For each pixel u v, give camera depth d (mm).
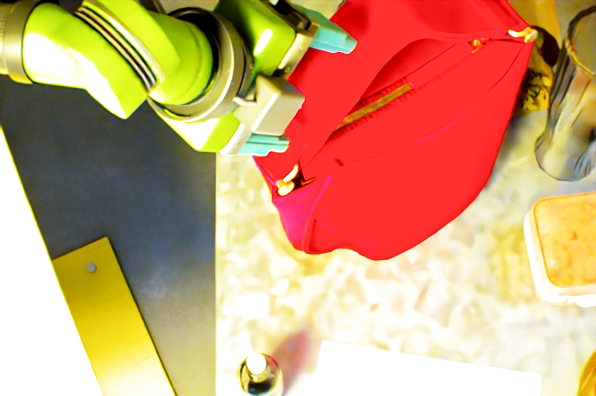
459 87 875
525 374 943
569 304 967
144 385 1812
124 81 530
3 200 1130
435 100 873
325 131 803
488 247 1002
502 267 992
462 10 826
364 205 889
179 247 1943
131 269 1926
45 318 1067
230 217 1026
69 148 2046
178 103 604
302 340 967
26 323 1065
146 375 1820
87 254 1928
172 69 555
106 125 2066
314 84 787
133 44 529
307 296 986
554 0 1071
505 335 962
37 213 1984
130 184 2005
